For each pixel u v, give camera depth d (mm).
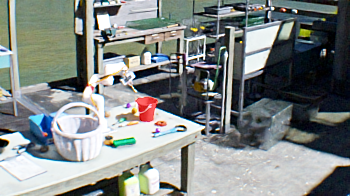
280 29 5932
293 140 5016
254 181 4023
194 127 3339
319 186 3870
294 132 5257
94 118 2839
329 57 8428
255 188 3882
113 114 3510
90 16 4418
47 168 2458
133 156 2803
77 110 5687
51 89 6446
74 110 5676
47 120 3022
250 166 4352
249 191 3825
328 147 4779
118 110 3610
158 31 7185
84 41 4438
